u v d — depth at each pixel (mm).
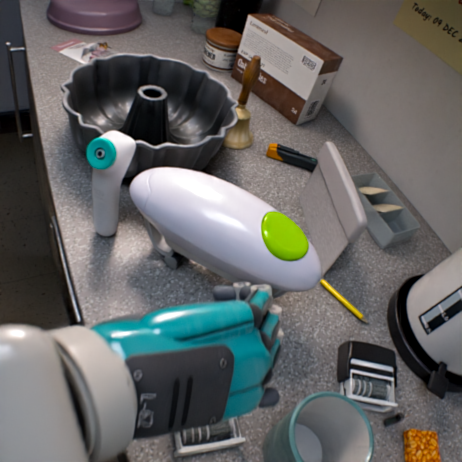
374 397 419
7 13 1361
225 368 130
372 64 719
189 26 972
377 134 753
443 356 438
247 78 589
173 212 388
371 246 598
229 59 815
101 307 427
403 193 727
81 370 98
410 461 381
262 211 392
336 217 508
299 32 721
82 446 88
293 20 889
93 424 96
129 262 474
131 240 495
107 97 628
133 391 111
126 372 112
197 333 129
